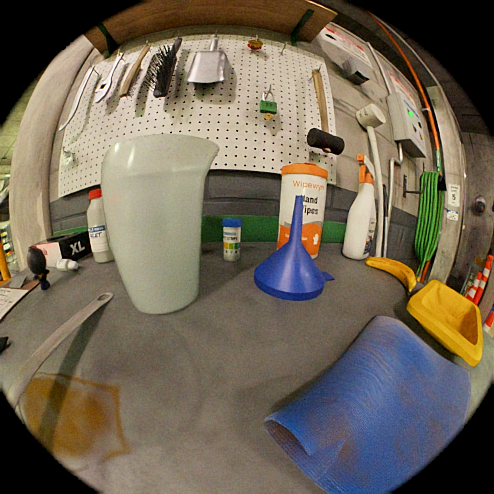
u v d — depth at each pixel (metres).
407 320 0.123
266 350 0.117
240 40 0.169
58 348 0.061
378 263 0.279
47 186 0.228
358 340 0.106
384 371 0.066
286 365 0.102
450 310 0.097
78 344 0.079
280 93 0.292
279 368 0.100
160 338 0.118
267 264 0.219
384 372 0.065
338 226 0.479
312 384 0.078
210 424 0.057
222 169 0.381
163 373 0.086
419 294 0.118
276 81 0.271
